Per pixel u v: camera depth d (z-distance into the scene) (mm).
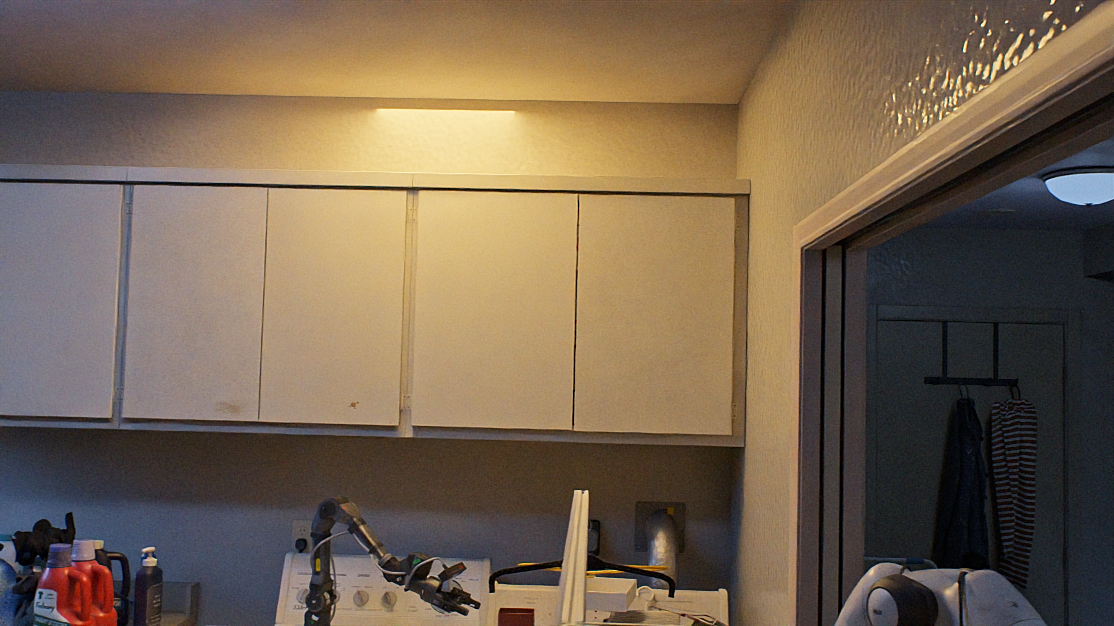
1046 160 1568
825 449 2637
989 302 4944
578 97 3892
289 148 3965
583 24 3093
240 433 3908
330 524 3469
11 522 3914
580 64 3485
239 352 3593
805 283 2663
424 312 3582
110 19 3159
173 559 3889
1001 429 4838
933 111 1694
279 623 3670
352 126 3963
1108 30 1101
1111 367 4911
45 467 3922
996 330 4944
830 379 2647
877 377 4950
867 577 1812
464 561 3763
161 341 3603
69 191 3643
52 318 3619
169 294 3612
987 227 4925
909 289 4959
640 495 3852
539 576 3846
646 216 3579
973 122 1483
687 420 3535
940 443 4924
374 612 3687
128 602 3632
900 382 4945
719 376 3540
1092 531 4870
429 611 3686
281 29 3210
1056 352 4932
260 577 3876
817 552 2623
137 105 3992
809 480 2634
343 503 3459
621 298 3565
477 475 3874
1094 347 4918
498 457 3875
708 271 3562
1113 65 1113
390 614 3683
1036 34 1310
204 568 3883
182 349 3599
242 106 3979
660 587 3583
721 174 3911
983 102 1439
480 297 3579
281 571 3875
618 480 3857
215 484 3900
